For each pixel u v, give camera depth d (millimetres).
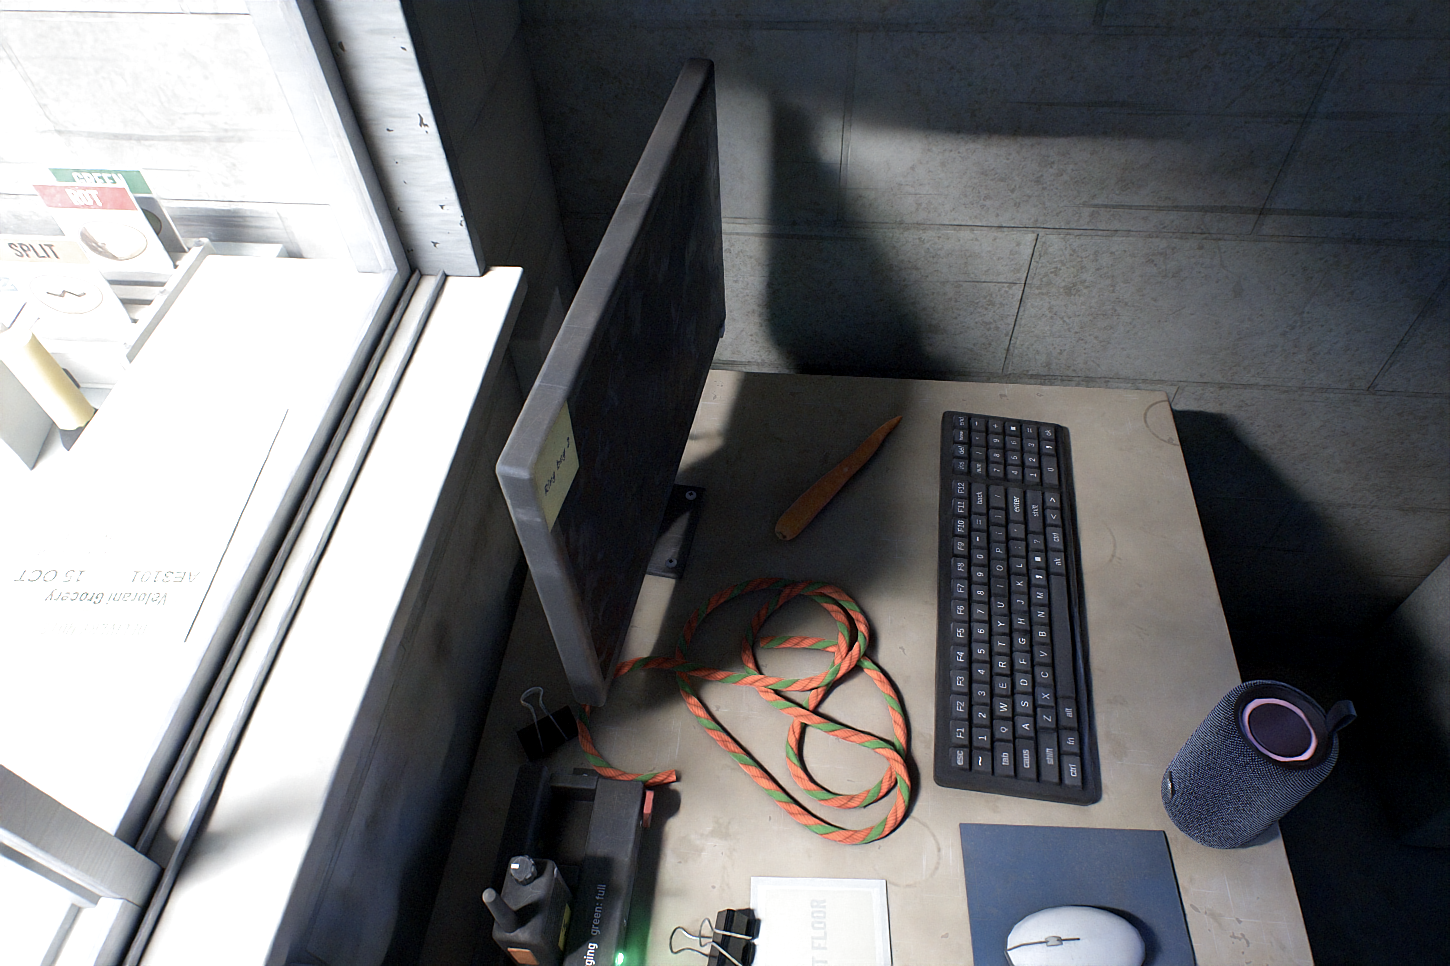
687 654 926
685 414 951
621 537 774
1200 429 1280
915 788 835
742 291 1177
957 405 1122
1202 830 772
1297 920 757
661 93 986
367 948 715
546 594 667
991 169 1014
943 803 826
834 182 1046
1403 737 1497
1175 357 1188
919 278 1135
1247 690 714
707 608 947
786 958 750
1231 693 716
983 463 1034
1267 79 911
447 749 854
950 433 1068
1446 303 1086
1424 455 1275
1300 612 1584
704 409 1131
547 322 964
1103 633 925
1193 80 919
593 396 649
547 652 932
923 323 1187
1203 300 1117
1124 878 779
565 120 1021
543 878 681
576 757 863
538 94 1001
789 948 755
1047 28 895
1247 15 868
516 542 1018
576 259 1165
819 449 1086
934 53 925
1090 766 828
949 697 867
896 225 1081
